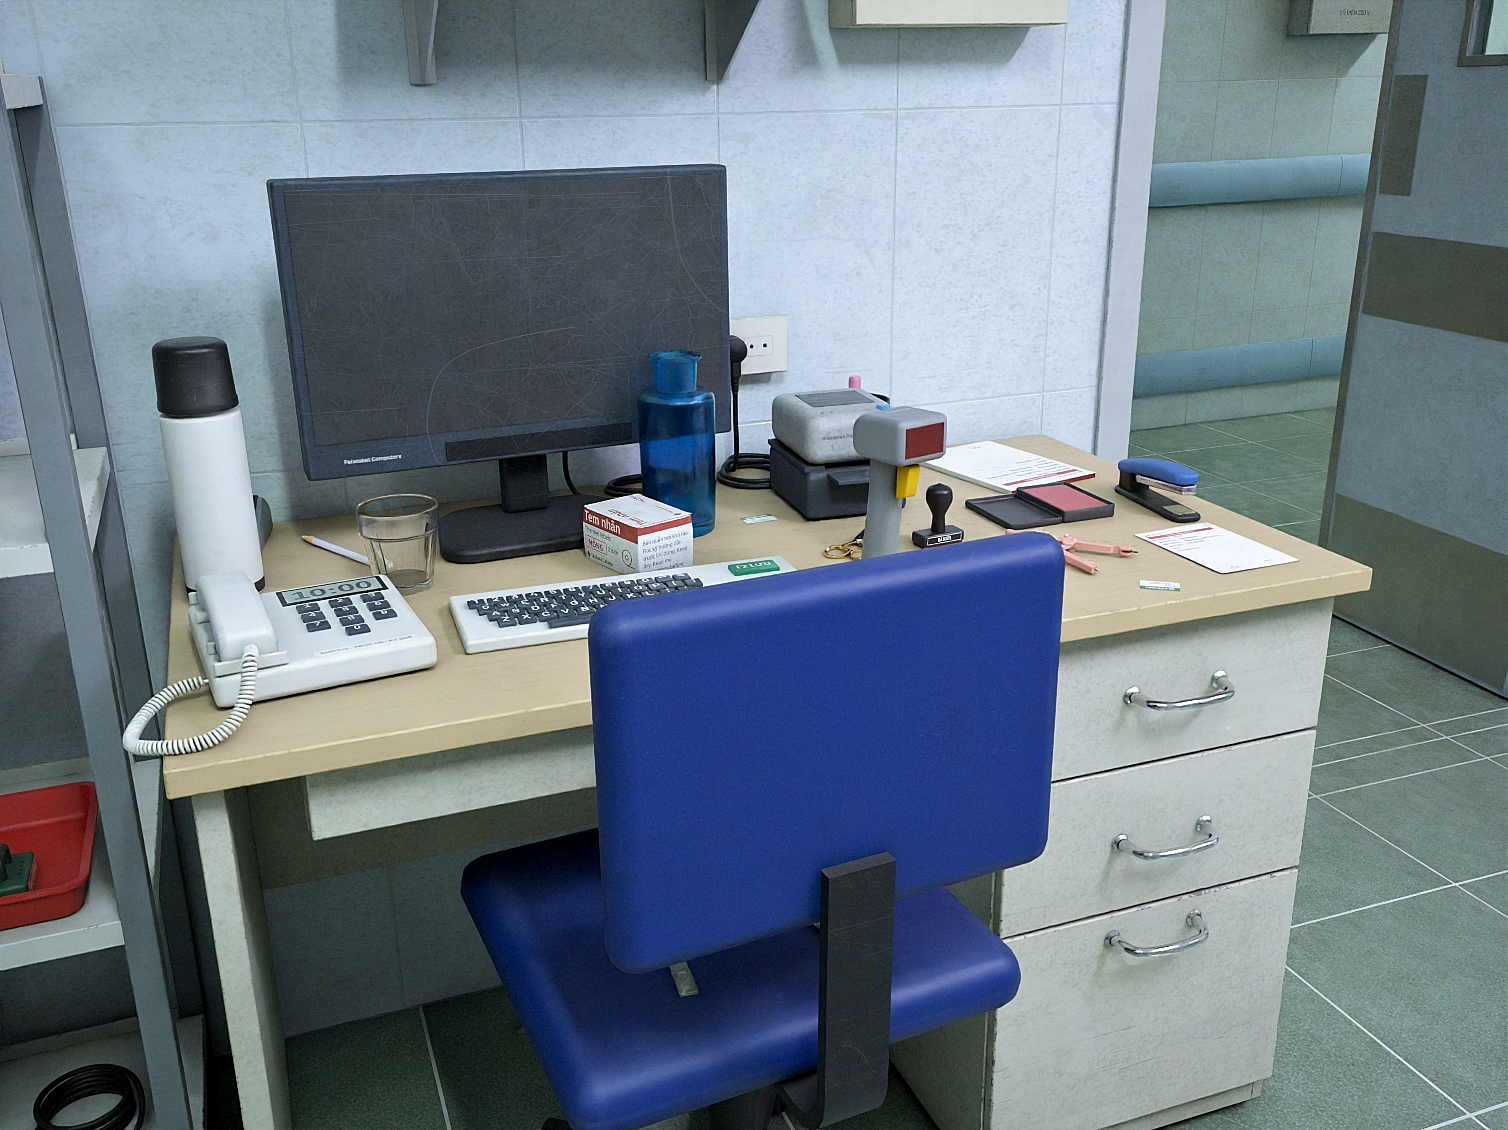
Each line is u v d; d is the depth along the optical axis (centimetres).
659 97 170.2
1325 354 525.5
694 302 161.4
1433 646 303.3
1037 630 109.8
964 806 112.1
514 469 163.0
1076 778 146.2
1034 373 201.8
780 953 129.2
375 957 192.4
